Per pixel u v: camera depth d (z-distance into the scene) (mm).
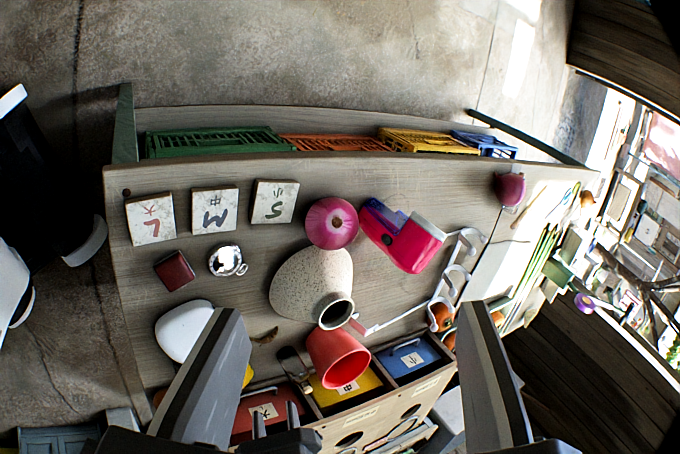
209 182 446
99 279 1231
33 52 721
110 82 922
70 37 770
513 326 1401
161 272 453
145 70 962
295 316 570
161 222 425
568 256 1169
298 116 1094
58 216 866
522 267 1097
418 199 651
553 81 1977
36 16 662
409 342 845
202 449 58
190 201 444
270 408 662
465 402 97
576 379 2120
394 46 1331
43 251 902
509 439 61
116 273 440
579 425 2028
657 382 1447
